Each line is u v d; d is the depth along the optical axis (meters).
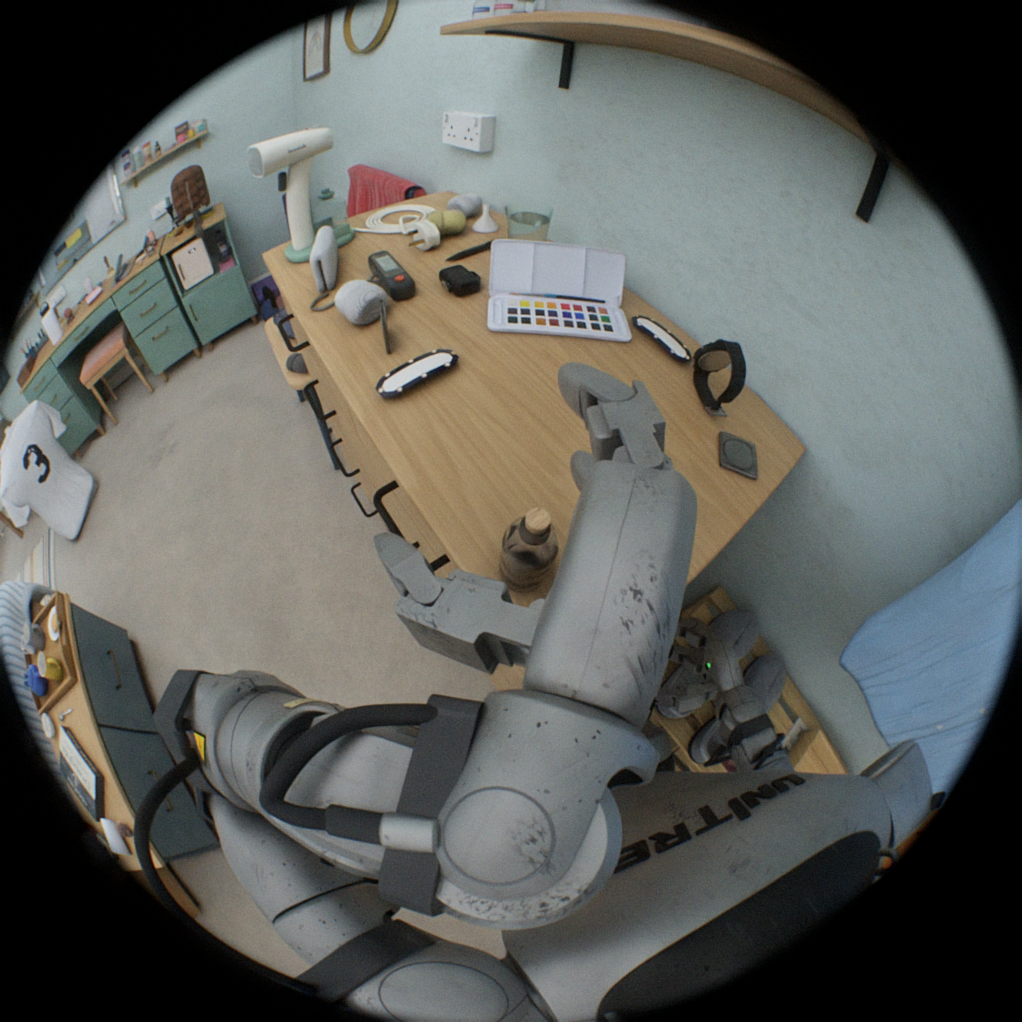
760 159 0.258
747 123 0.228
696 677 0.643
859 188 0.177
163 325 1.361
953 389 0.204
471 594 0.143
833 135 0.148
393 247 0.588
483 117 0.491
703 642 0.513
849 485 0.409
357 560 1.288
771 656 0.639
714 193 0.346
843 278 0.277
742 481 0.405
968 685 0.161
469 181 0.690
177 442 1.459
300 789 0.084
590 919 0.094
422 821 0.075
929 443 0.266
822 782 0.128
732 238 0.373
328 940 0.071
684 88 0.244
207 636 1.106
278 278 0.547
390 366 0.446
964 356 0.169
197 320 1.508
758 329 0.426
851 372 0.336
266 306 1.720
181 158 0.883
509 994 0.059
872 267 0.233
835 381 0.363
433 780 0.085
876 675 0.315
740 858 0.100
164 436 1.472
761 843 0.103
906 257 0.181
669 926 0.077
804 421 0.436
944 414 0.230
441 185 0.770
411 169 0.812
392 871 0.067
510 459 0.396
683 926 0.074
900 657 0.270
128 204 0.835
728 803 0.146
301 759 0.083
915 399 0.265
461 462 0.391
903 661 0.269
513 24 0.178
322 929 0.076
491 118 0.500
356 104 0.752
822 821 0.097
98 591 1.086
